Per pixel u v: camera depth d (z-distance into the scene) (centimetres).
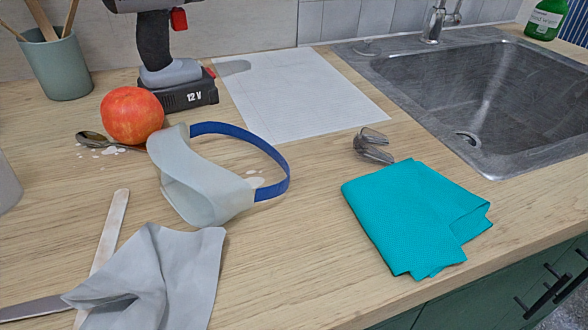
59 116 54.2
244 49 76.4
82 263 34.4
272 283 33.6
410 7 85.7
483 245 38.2
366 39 78.3
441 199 42.0
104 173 44.6
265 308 31.6
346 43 82.5
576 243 65.3
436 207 41.0
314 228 39.1
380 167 47.9
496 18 99.7
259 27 74.6
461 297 56.8
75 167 45.2
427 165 48.7
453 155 50.8
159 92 53.0
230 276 34.0
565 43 90.2
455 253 35.6
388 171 42.7
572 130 80.4
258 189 37.2
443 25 83.3
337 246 37.3
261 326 30.3
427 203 40.9
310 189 44.0
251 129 53.7
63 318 30.1
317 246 37.2
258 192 37.5
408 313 50.6
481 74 94.0
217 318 30.7
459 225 39.4
